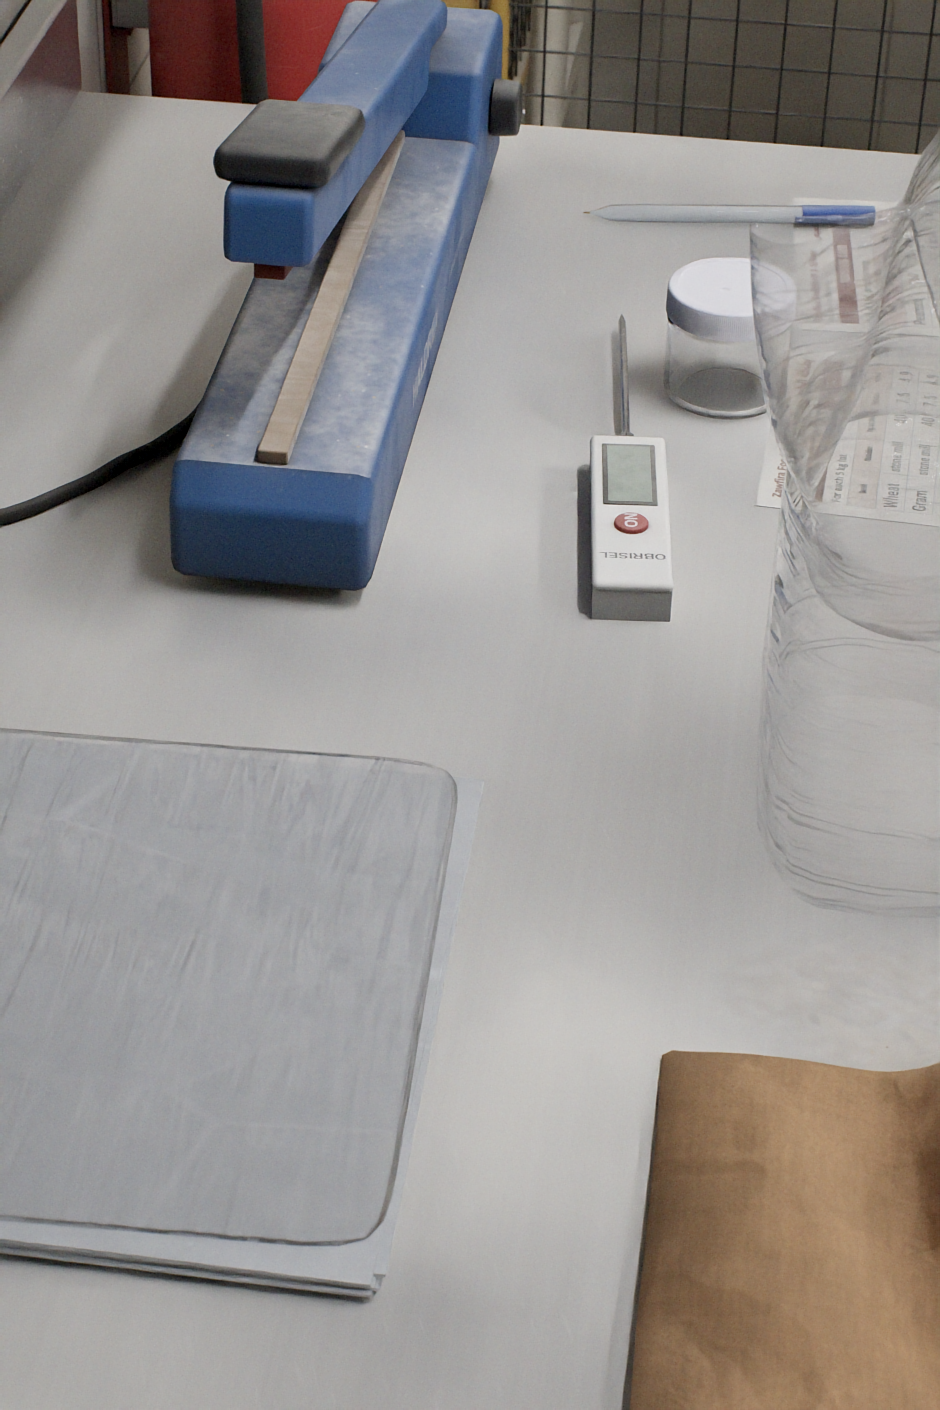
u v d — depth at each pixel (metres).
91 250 1.346
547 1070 0.889
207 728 1.033
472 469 1.188
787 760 1.025
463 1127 0.867
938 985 0.926
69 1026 0.890
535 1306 0.809
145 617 1.092
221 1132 0.852
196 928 0.929
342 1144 0.849
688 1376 0.772
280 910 0.938
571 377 1.255
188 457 1.084
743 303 1.202
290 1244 0.816
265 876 0.952
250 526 1.082
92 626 1.086
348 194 1.096
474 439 1.209
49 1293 0.809
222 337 1.278
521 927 0.946
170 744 1.025
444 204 1.270
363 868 0.957
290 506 1.077
